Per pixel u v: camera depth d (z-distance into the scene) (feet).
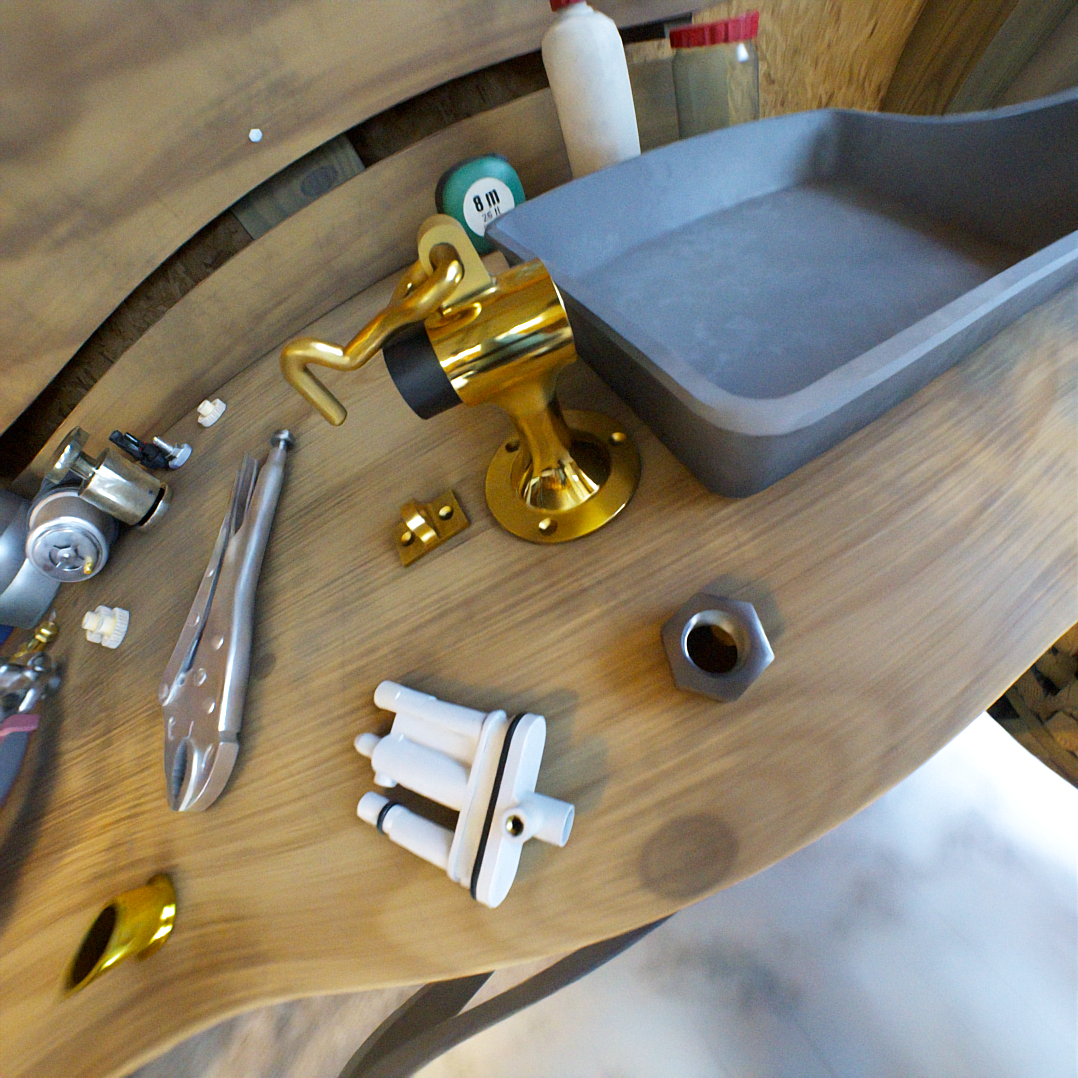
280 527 0.728
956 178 0.558
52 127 0.588
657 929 0.454
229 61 0.611
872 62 1.379
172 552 0.832
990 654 0.301
